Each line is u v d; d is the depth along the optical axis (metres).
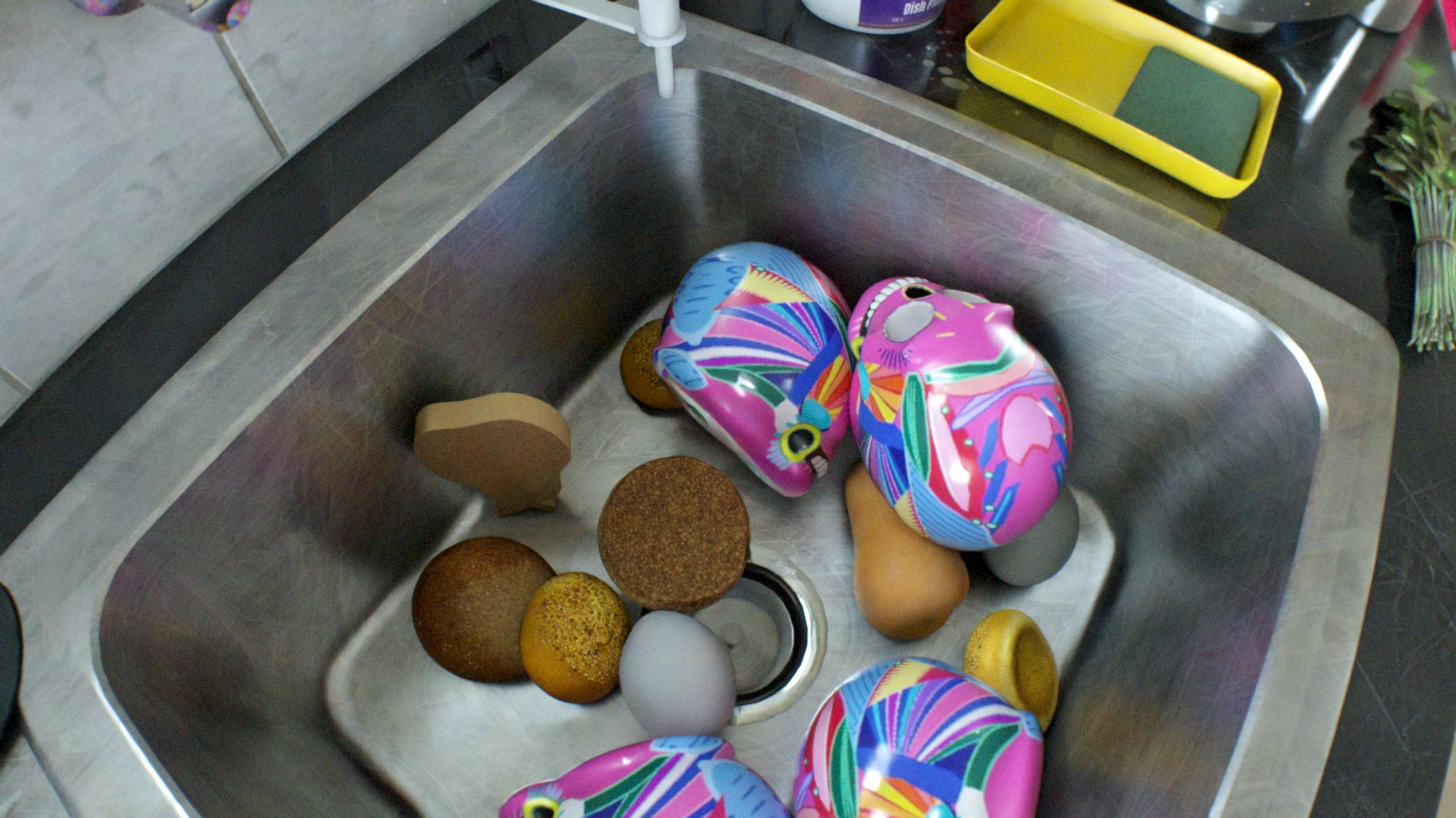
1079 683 0.375
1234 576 0.276
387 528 0.439
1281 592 0.232
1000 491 0.339
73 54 0.289
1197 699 0.247
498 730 0.416
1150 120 0.360
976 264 0.398
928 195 0.388
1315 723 0.198
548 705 0.423
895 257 0.437
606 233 0.492
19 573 0.281
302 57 0.396
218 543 0.331
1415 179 0.307
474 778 0.400
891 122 0.386
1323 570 0.229
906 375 0.365
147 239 0.368
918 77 0.410
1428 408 0.259
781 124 0.422
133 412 0.330
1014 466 0.336
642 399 0.523
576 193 0.446
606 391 0.543
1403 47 0.410
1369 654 0.209
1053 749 0.350
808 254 0.486
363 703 0.429
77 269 0.339
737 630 0.447
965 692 0.318
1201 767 0.215
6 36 0.259
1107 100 0.385
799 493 0.451
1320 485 0.248
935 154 0.371
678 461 0.443
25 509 0.303
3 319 0.314
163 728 0.261
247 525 0.343
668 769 0.323
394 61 0.452
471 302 0.413
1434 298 0.266
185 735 0.271
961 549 0.374
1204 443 0.353
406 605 0.465
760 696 0.418
